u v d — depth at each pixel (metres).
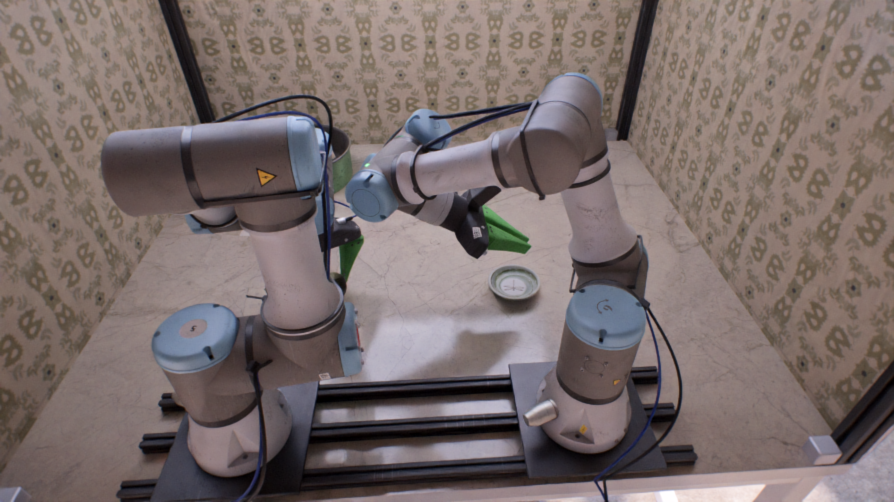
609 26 1.248
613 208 0.625
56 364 0.776
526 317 0.891
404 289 0.947
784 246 0.800
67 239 0.811
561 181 0.500
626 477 0.666
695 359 0.818
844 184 0.679
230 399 0.586
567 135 0.480
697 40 1.029
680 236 1.074
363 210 0.601
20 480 0.664
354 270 0.989
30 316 0.730
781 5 0.784
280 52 1.235
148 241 1.042
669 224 1.107
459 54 1.266
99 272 0.885
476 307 0.910
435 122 0.673
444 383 0.762
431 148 0.598
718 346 0.839
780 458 0.687
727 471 0.672
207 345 0.541
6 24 0.710
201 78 1.253
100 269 0.888
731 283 0.948
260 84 1.280
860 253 0.659
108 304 0.906
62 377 0.787
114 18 0.959
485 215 0.825
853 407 0.645
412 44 1.243
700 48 1.020
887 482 1.435
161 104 1.116
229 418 0.602
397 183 0.579
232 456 0.628
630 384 0.749
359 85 1.299
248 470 0.642
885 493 1.411
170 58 1.164
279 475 0.641
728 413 0.741
